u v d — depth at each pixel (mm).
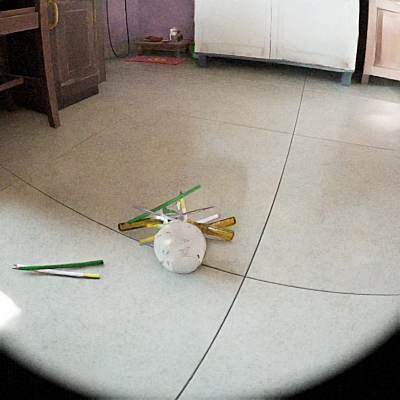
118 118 1040
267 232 495
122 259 433
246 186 645
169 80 1538
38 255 411
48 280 361
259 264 419
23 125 963
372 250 397
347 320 269
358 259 386
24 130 922
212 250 459
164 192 629
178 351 263
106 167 723
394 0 1244
